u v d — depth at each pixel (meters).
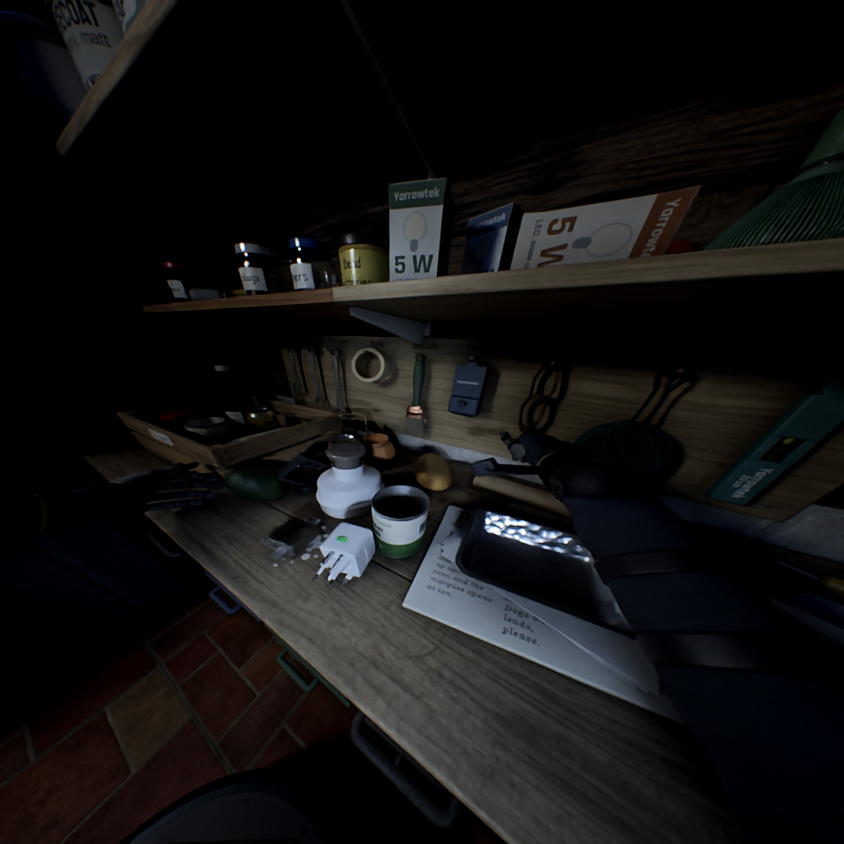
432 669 0.208
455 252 0.401
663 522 0.156
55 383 0.750
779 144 0.231
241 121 0.325
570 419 0.429
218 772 0.553
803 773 0.080
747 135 0.236
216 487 0.393
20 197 0.610
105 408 0.583
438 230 0.246
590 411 0.407
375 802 0.525
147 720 0.623
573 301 0.226
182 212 0.570
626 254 0.188
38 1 0.389
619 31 0.218
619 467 0.205
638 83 0.251
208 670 0.722
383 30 0.225
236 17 0.221
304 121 0.321
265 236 0.566
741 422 0.327
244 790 0.418
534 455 0.326
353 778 0.553
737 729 0.093
